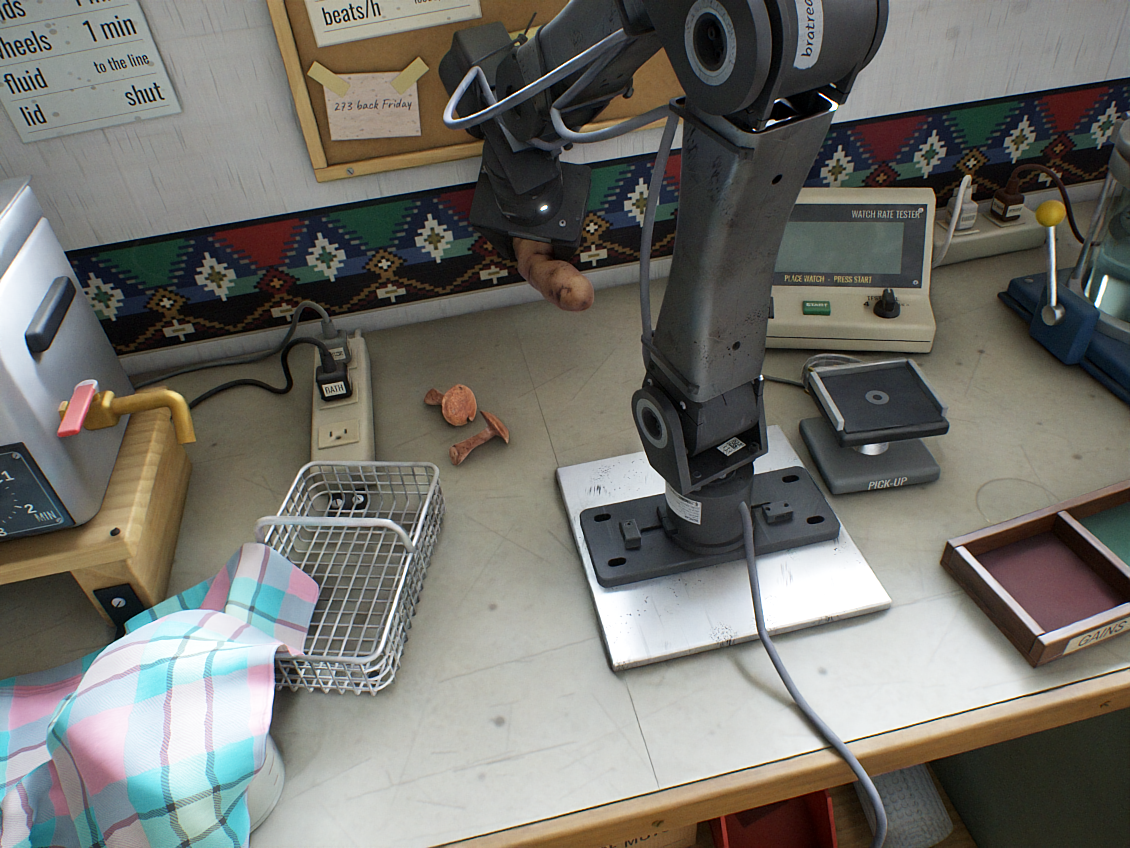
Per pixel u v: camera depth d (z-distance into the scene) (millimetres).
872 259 817
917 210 805
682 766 508
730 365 524
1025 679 533
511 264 918
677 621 579
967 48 872
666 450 564
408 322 936
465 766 520
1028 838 1007
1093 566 584
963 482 673
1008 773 1024
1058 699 520
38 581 672
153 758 427
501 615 608
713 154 415
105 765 429
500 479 721
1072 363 768
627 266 951
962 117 922
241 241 837
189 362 909
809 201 824
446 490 716
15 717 552
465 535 673
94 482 581
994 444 704
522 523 678
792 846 1149
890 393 665
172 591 652
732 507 588
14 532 561
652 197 467
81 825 451
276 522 587
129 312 858
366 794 511
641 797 496
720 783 498
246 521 707
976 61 884
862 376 685
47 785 485
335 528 692
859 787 1196
